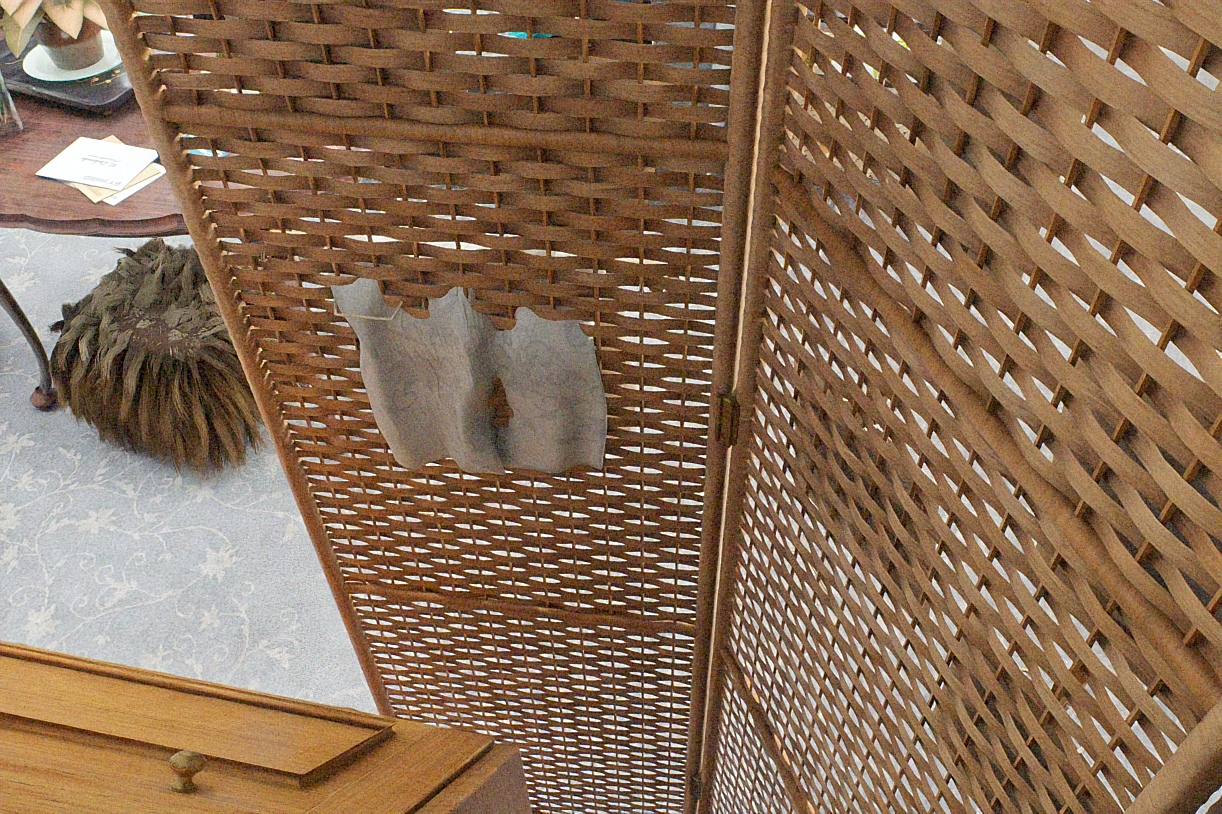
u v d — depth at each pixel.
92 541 1.959
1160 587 0.411
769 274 0.700
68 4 1.775
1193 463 0.375
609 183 0.712
